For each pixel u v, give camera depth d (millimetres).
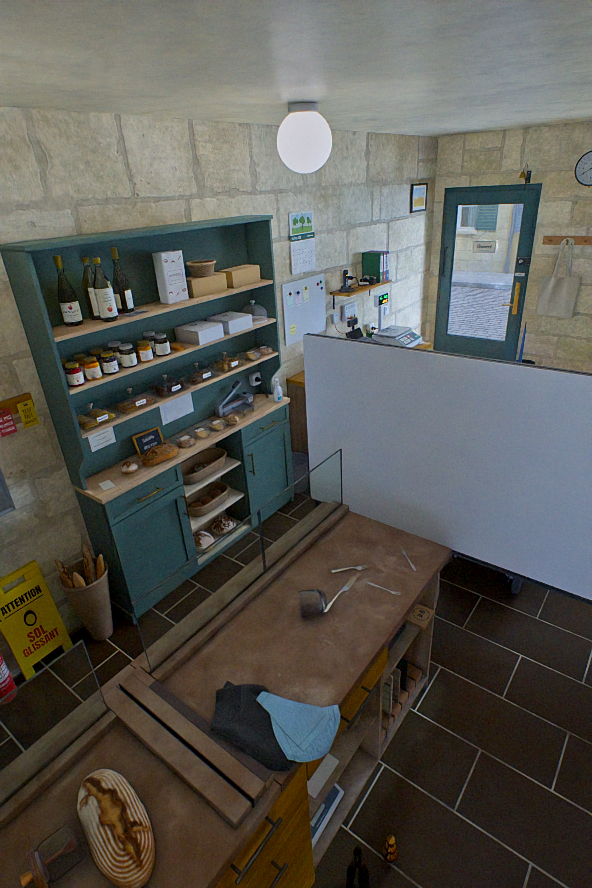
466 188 5049
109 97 1997
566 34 1479
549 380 1770
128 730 1430
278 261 3568
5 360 2271
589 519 1883
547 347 5172
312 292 3945
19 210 2166
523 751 2190
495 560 2208
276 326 3380
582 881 1781
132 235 2357
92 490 2610
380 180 4377
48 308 2347
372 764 2080
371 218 4405
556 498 1927
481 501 2131
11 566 2525
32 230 2226
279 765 1301
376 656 1627
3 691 2499
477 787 2072
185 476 3076
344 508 2292
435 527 2335
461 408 2015
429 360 2016
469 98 2607
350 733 1907
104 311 2388
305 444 4118
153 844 1142
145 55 1425
